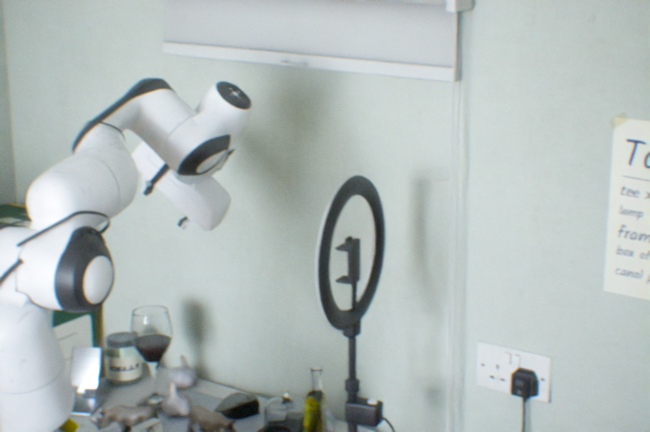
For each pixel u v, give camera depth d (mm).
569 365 2205
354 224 2430
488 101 2194
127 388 2704
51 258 1758
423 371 2402
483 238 2258
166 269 2775
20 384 1770
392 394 2459
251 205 2582
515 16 2129
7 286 1784
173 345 2811
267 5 2425
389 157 2347
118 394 2672
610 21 2028
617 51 2031
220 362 2732
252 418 2545
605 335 2150
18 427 1814
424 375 2402
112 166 1873
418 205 2330
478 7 2168
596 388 2181
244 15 2465
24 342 1749
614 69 2040
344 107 2387
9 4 2912
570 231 2149
